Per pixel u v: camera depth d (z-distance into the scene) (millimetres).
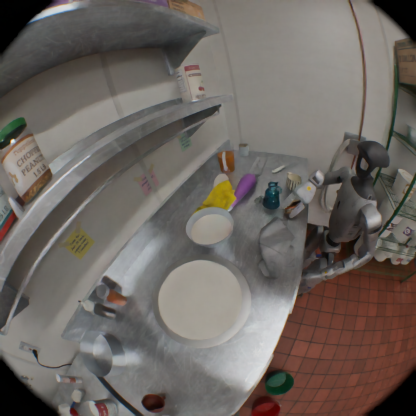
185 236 693
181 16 194
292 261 500
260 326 361
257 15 383
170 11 157
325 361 512
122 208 561
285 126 965
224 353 313
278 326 346
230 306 346
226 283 399
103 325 390
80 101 281
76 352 274
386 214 597
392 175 615
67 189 175
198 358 308
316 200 1251
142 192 640
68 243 358
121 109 430
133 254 618
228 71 832
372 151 269
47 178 180
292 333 829
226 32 573
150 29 225
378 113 451
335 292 950
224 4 357
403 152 440
